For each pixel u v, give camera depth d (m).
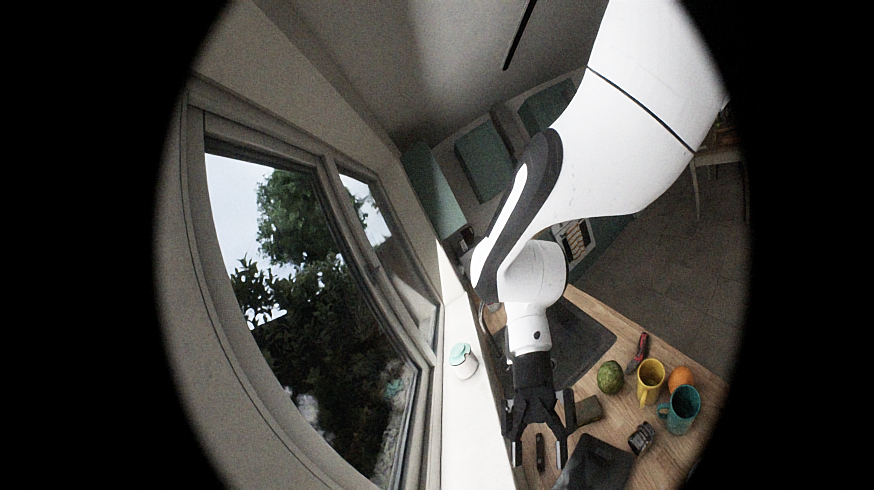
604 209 0.110
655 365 0.248
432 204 1.373
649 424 0.177
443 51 0.865
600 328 0.548
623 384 0.332
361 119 0.620
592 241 1.883
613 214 0.111
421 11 0.541
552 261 0.248
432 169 1.340
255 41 0.126
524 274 0.247
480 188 2.053
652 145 0.059
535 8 0.737
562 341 0.816
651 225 1.556
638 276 1.306
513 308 0.323
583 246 1.807
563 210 0.130
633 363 0.342
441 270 1.261
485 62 1.174
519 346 0.270
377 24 0.491
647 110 0.059
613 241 2.008
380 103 0.969
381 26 0.511
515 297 0.261
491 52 1.079
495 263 0.220
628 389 0.309
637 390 0.270
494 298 0.263
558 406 0.445
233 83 0.140
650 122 0.054
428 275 1.264
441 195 1.367
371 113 0.963
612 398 0.331
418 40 0.697
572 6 0.743
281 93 0.272
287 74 0.248
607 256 1.924
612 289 1.503
